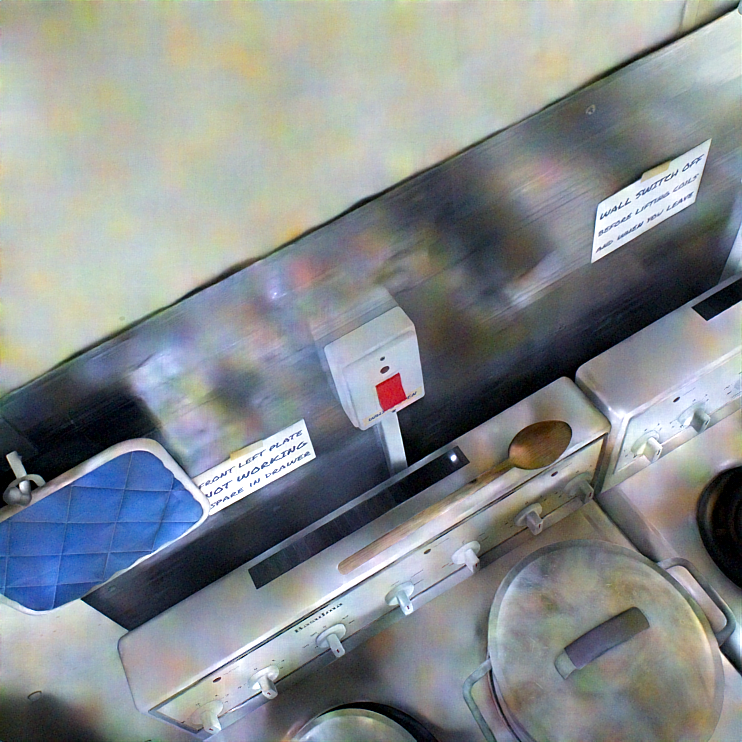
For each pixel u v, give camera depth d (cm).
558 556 81.7
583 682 73.2
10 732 92.8
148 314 54.7
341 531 81.8
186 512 68.1
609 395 85.3
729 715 83.1
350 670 93.9
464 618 94.8
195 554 81.9
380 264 62.2
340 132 51.3
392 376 68.1
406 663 93.1
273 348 63.2
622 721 70.9
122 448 57.0
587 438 82.9
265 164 50.2
